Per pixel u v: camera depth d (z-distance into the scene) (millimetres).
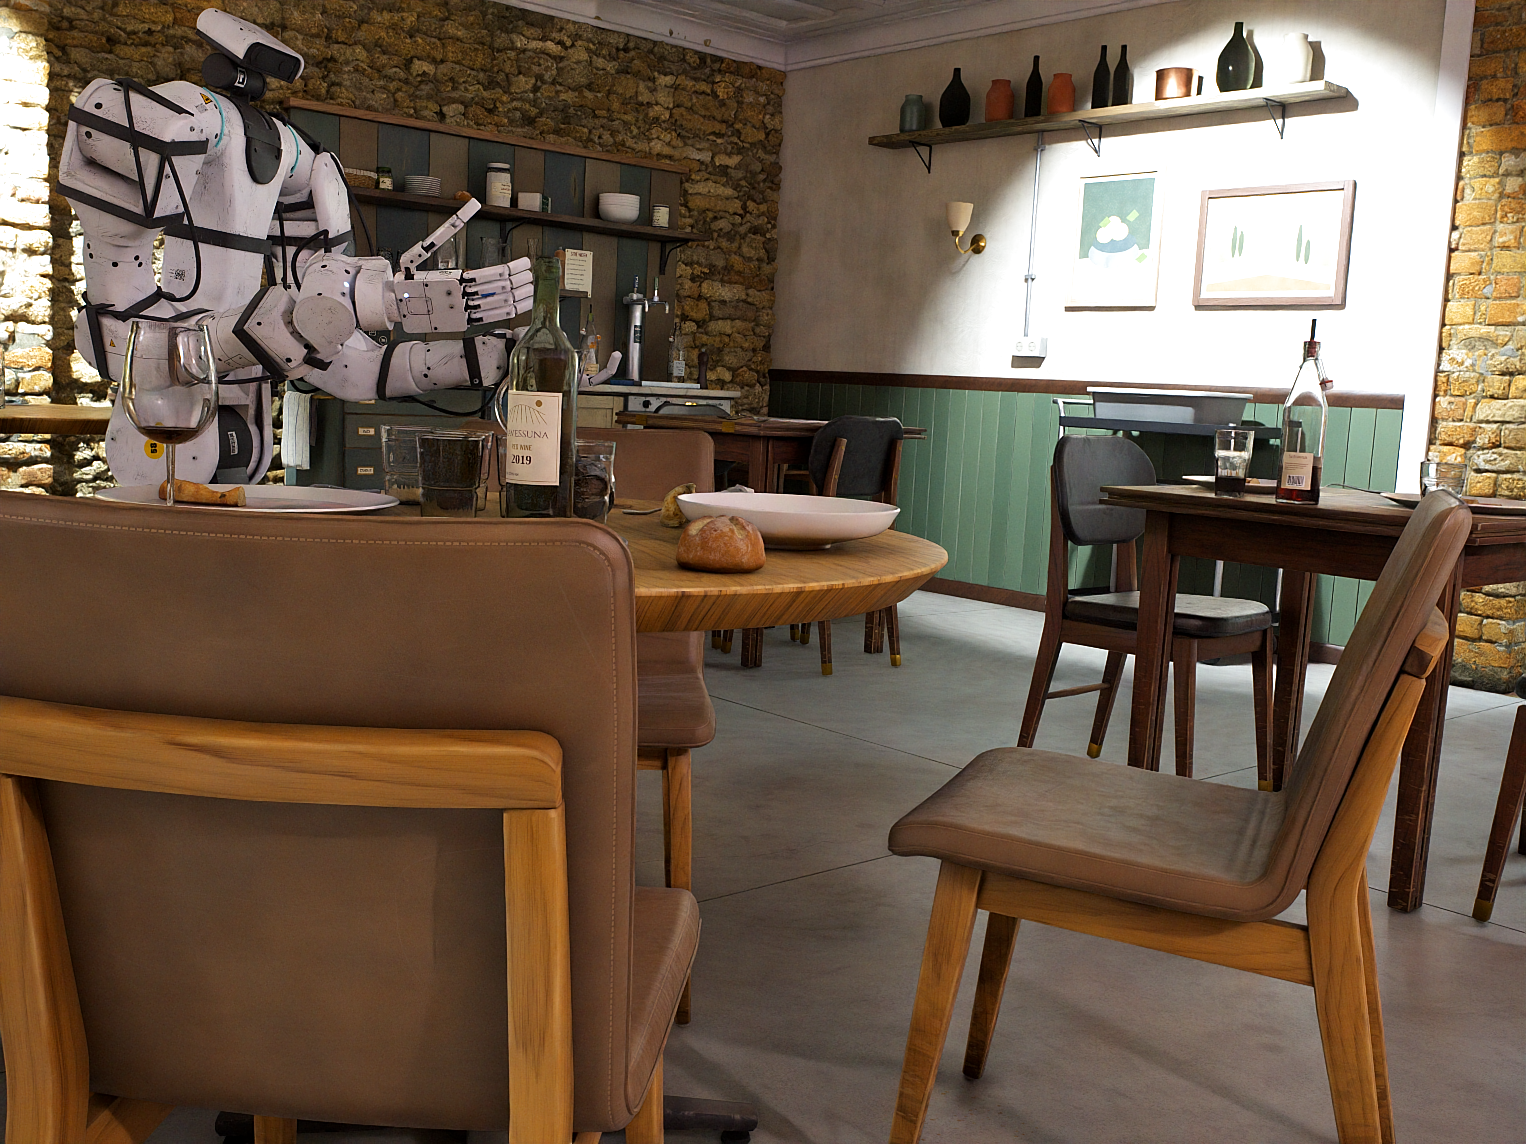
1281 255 5711
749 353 7793
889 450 5027
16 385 5396
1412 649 1449
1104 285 6315
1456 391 5259
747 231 7694
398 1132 1829
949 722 4293
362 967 939
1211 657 3419
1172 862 1567
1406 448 5380
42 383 5445
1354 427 5530
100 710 872
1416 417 5348
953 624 6150
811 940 2537
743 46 7494
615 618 847
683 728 2090
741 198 7653
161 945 947
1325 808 1468
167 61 5698
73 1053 974
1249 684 5134
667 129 7294
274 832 902
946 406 7006
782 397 7847
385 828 897
